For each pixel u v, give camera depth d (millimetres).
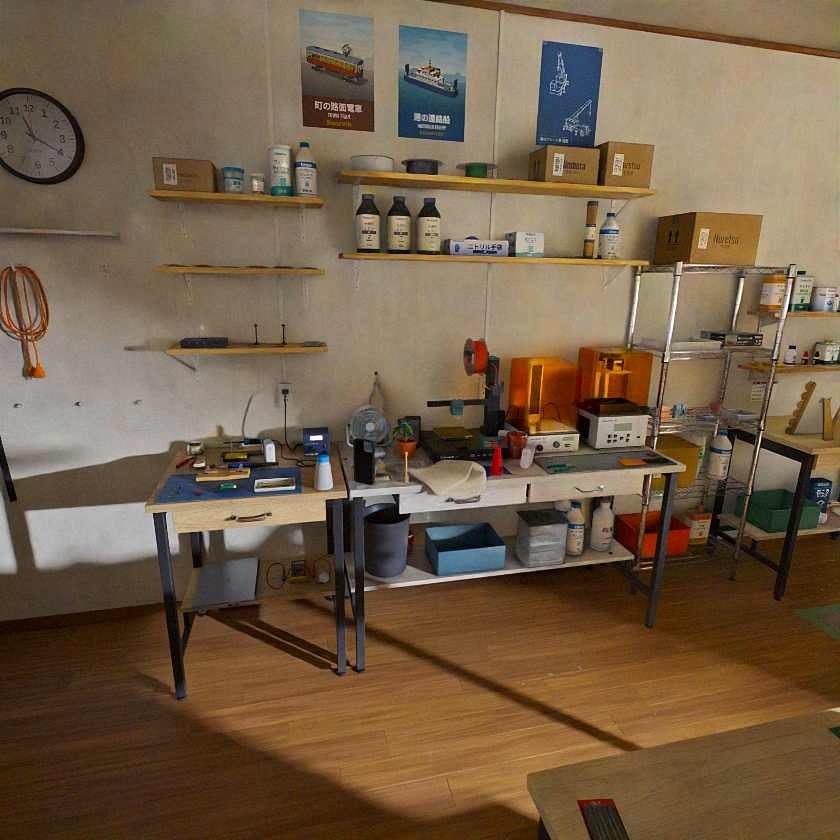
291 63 1868
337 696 1866
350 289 2117
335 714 1790
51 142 1747
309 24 1849
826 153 2455
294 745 1671
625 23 2084
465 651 2101
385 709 1815
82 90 1750
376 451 2069
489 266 2213
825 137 2432
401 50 1936
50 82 1726
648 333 2484
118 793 1507
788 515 2601
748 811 740
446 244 2062
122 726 1727
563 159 1993
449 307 2230
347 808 1477
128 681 1916
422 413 2326
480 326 2284
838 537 3096
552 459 2068
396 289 2159
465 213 2144
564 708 1833
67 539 2115
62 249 1854
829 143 2445
